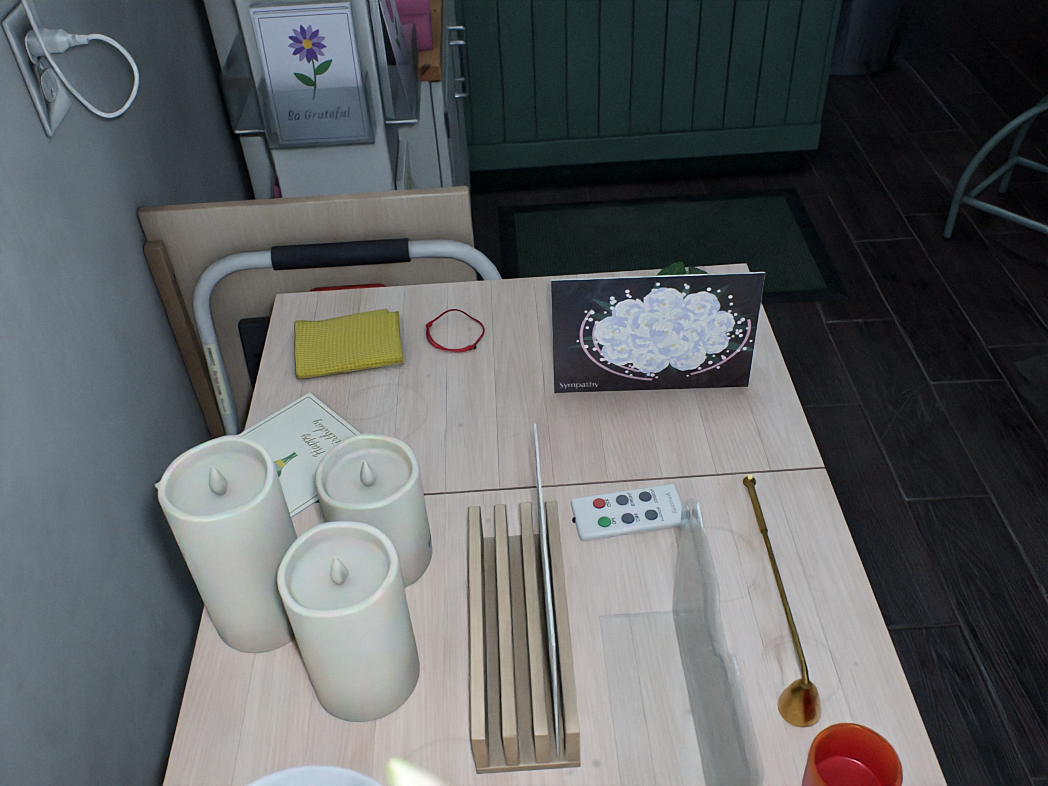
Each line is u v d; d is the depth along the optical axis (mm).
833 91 3176
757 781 619
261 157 1650
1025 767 1490
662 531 772
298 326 967
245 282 1258
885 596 1726
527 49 2504
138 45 1229
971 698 1575
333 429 871
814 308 2340
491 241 2611
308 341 954
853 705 655
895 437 2013
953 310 2313
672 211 2676
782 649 689
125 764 1050
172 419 1262
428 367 932
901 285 2393
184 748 652
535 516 789
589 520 774
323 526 628
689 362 872
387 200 1188
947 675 1607
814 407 2092
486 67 2530
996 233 2543
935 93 3135
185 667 1250
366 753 644
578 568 748
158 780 1137
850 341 2244
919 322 2285
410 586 743
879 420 2051
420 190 1193
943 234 2527
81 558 978
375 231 1217
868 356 2203
